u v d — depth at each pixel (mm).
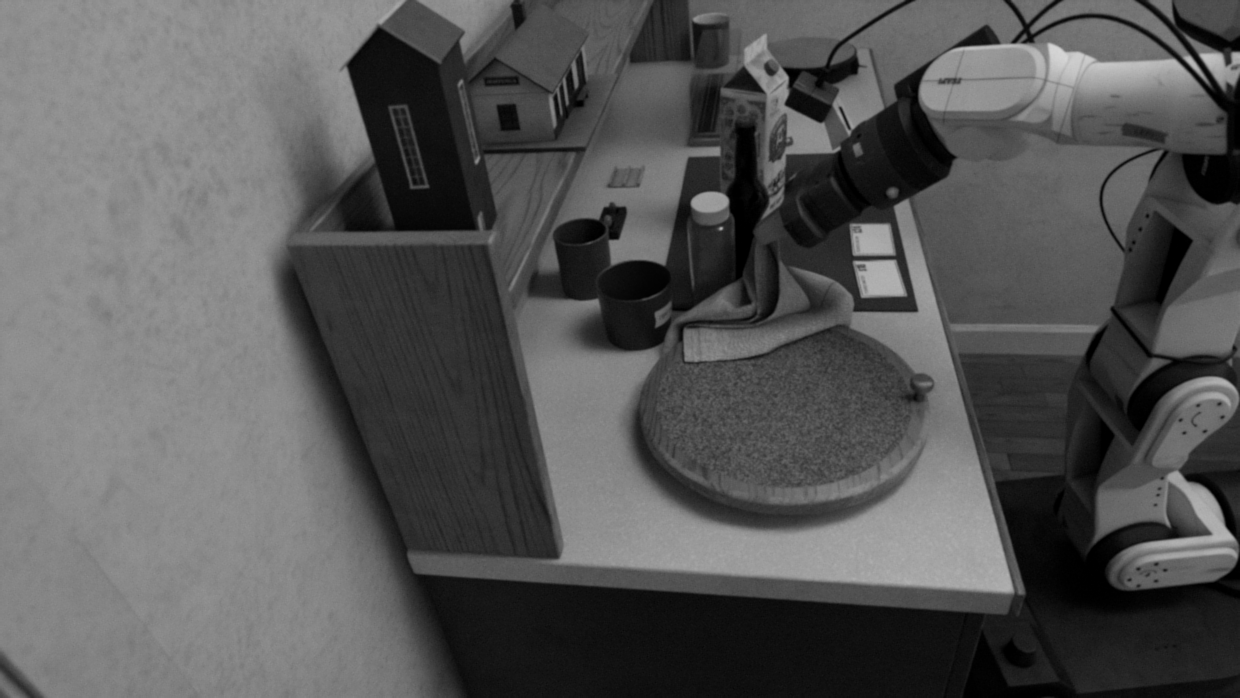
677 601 752
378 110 556
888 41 1783
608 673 848
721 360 882
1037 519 1560
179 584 486
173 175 476
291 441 598
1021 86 653
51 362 397
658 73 1752
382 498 741
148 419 460
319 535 637
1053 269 2058
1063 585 1440
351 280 569
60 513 403
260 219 557
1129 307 1157
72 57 406
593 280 1048
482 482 681
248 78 542
